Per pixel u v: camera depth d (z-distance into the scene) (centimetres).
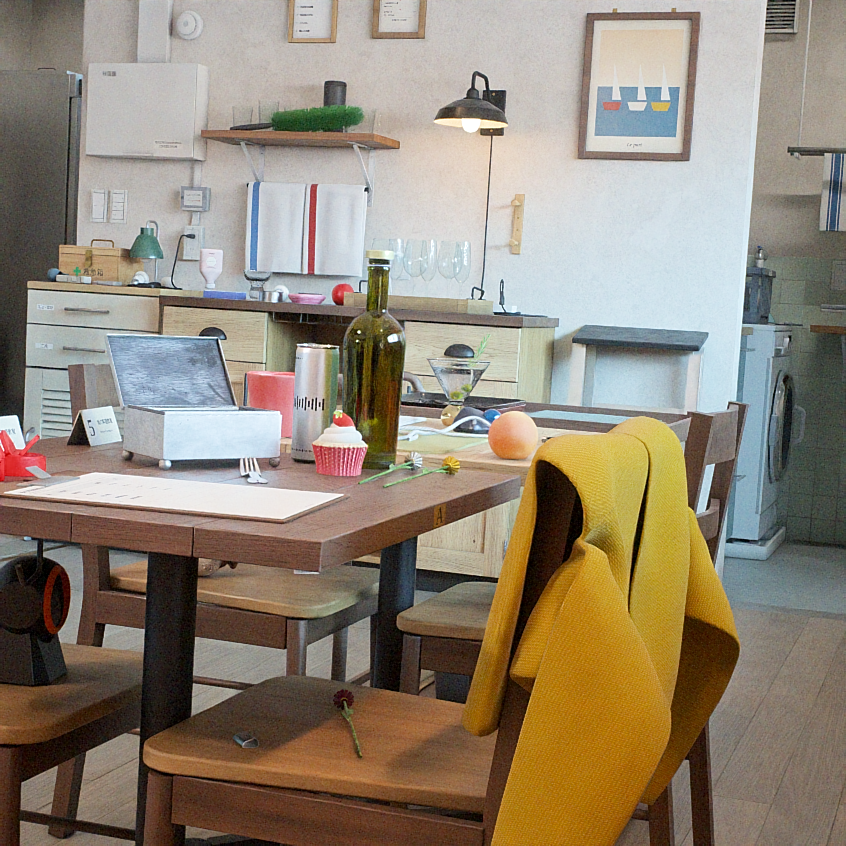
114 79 552.7
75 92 733.5
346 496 169.1
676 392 501.3
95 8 565.2
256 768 160.4
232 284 553.2
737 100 489.2
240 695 187.5
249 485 176.0
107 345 197.1
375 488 179.8
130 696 187.9
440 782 158.0
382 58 528.7
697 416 220.0
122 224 566.9
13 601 185.8
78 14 806.2
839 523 651.7
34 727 170.5
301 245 536.8
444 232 524.9
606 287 507.1
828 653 439.0
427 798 156.3
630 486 156.7
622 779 137.2
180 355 203.0
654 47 496.2
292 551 141.2
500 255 518.7
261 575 265.7
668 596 172.3
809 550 631.1
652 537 172.3
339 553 144.3
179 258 559.8
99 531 148.0
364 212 530.9
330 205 531.4
